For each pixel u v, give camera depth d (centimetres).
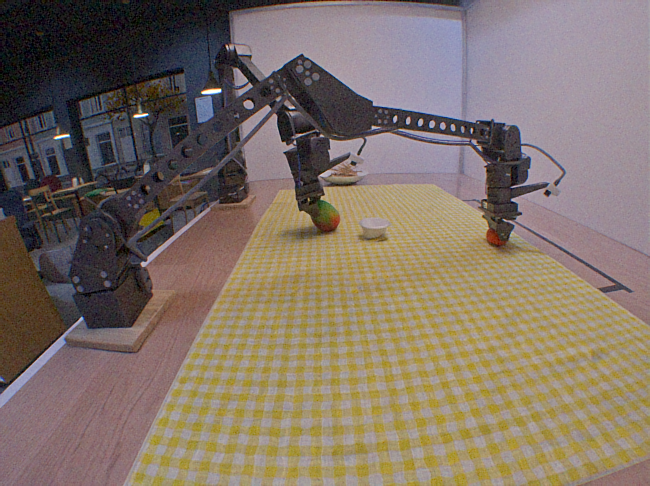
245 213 94.8
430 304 41.8
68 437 21.0
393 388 28.2
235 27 120.1
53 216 319.4
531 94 84.2
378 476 19.4
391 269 53.1
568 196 74.5
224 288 49.8
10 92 363.3
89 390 27.0
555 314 35.3
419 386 28.0
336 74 132.2
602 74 53.6
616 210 56.6
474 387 26.7
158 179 36.4
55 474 17.3
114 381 28.9
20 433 20.2
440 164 152.1
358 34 123.0
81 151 434.5
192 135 33.3
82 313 34.6
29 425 21.3
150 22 338.7
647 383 21.2
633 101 46.8
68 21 264.9
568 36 61.1
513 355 29.8
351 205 95.5
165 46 357.6
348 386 29.1
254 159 150.9
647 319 30.2
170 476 19.1
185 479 19.0
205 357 33.7
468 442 21.0
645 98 43.7
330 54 127.6
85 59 354.1
